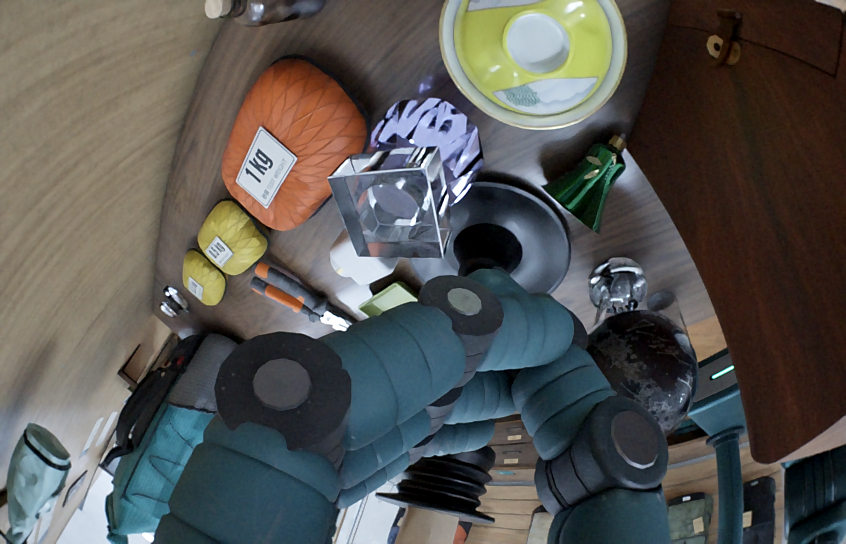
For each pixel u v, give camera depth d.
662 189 0.144
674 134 0.131
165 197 0.391
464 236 0.295
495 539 1.860
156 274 0.606
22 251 0.118
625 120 0.186
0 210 0.073
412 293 0.362
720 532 0.225
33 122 0.074
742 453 1.011
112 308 0.444
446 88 0.212
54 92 0.079
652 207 0.223
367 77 0.219
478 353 0.054
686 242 0.116
